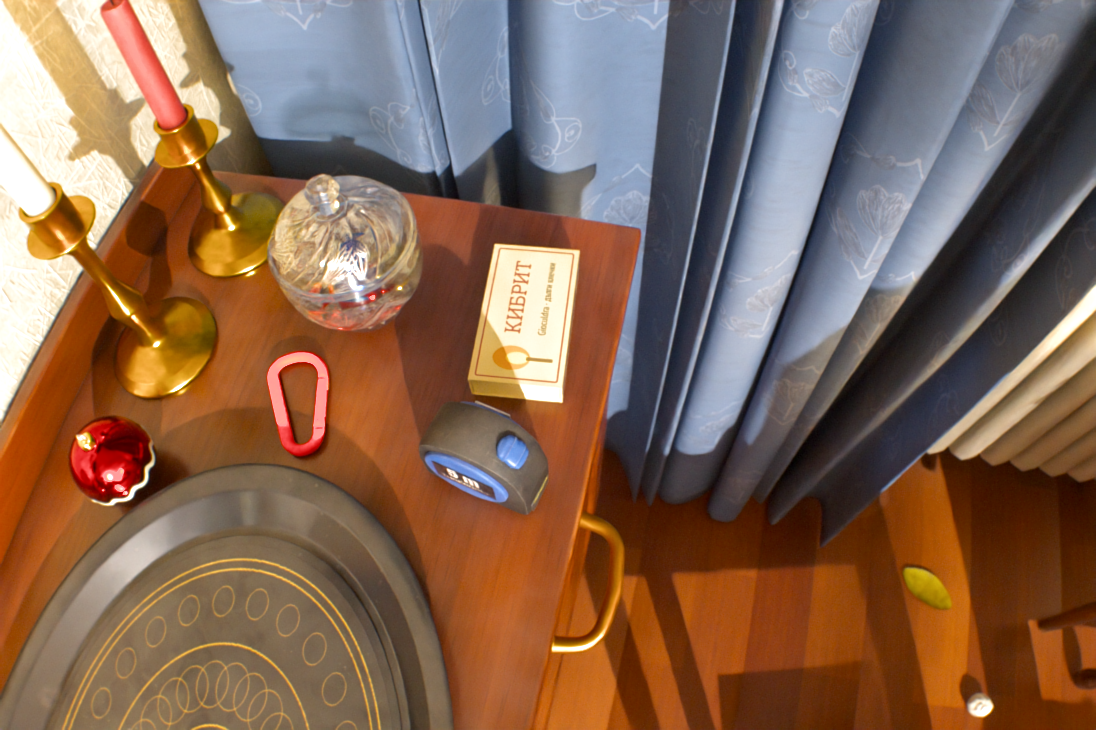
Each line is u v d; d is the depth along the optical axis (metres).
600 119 0.585
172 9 0.513
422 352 0.492
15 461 0.422
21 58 0.381
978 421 1.044
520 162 0.674
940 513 1.246
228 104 0.631
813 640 1.149
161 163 0.440
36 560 0.420
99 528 0.432
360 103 0.583
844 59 0.422
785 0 0.403
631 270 0.523
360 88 0.567
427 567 0.423
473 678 0.393
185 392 0.479
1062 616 1.067
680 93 0.567
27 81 0.392
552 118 0.553
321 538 0.426
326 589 0.413
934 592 1.178
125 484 0.407
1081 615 1.015
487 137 0.633
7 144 0.304
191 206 0.561
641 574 1.209
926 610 1.164
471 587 0.418
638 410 1.032
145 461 0.418
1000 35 0.390
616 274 0.521
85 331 0.475
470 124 0.585
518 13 0.517
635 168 0.663
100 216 0.498
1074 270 0.524
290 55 0.558
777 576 1.202
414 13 0.465
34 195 0.332
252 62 0.562
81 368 0.478
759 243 0.587
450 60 0.508
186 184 0.561
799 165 0.504
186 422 0.468
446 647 0.401
